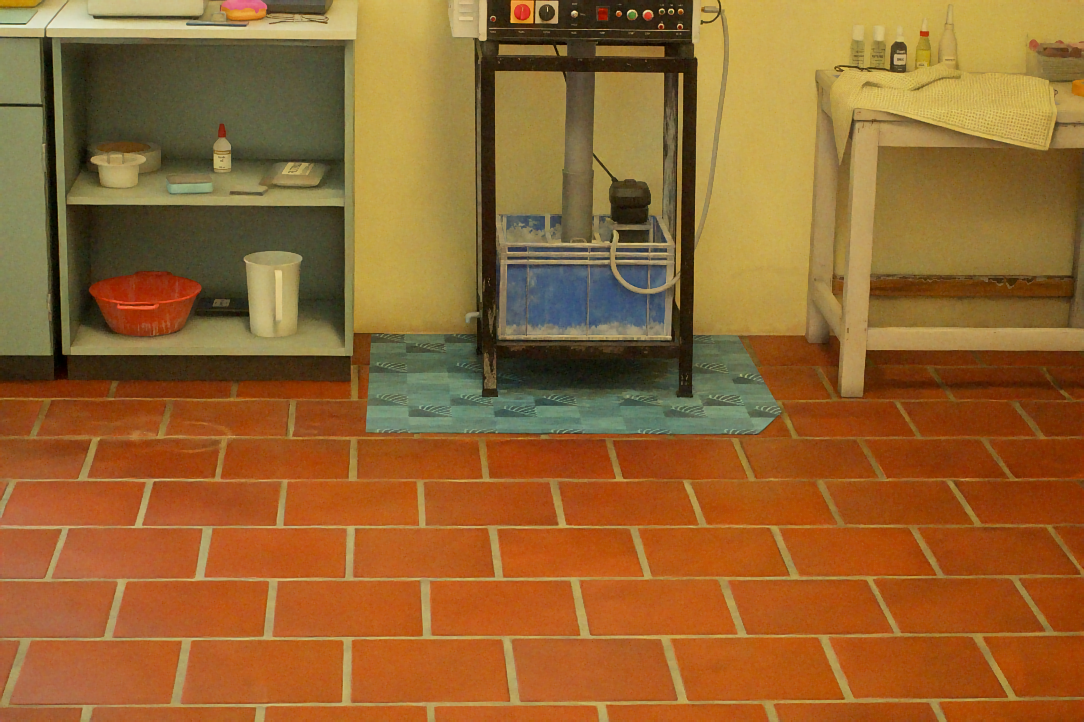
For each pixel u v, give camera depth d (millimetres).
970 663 4051
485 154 5254
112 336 5493
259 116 5713
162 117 5699
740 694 3913
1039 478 4968
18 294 5344
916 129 5311
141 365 5469
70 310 5406
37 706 3813
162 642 4063
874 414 5354
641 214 5501
